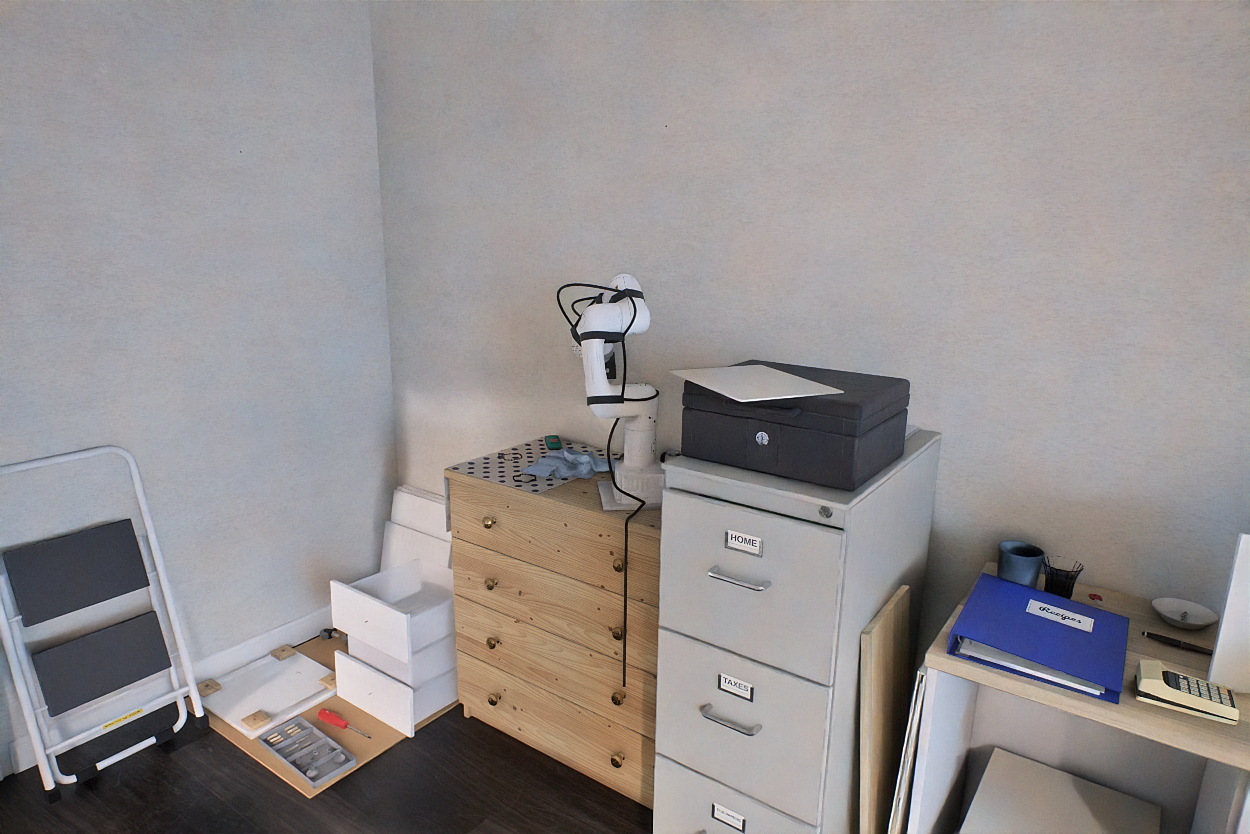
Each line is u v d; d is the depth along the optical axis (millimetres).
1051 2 1545
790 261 1963
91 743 2279
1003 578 1652
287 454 2674
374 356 2898
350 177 2702
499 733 2348
